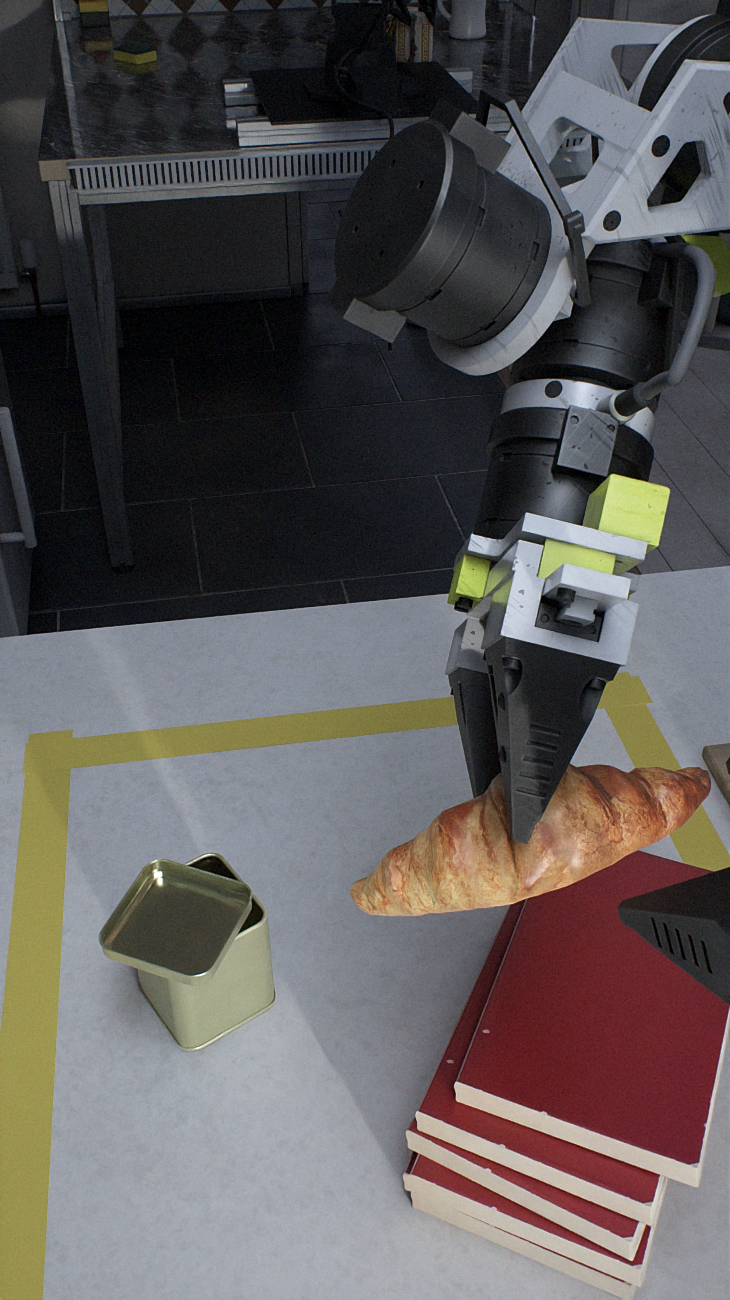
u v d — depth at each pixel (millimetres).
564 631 368
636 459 428
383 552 2641
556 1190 556
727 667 959
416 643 987
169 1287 585
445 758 879
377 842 814
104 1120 655
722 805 838
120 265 3647
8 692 943
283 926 759
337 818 832
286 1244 601
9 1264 595
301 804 843
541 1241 564
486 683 475
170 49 2696
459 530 2713
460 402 3209
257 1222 610
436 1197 581
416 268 381
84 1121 655
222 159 2051
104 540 2689
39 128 3371
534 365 436
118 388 2821
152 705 929
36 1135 648
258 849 810
